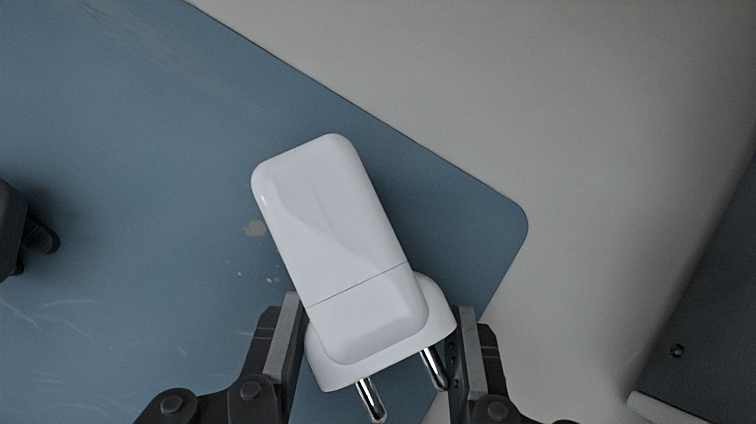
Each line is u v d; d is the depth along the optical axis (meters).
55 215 0.208
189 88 0.216
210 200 0.213
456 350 0.156
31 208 0.208
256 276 0.211
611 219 0.224
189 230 0.211
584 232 0.223
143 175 0.212
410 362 0.211
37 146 0.210
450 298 0.215
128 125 0.213
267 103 0.218
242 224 0.212
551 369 0.217
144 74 0.216
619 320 0.220
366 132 0.219
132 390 0.204
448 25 0.228
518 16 0.230
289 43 0.223
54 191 0.209
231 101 0.217
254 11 0.223
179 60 0.217
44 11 0.215
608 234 0.223
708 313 0.192
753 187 0.208
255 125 0.216
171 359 0.206
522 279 0.219
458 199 0.219
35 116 0.211
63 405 0.202
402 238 0.216
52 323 0.204
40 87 0.213
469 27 0.228
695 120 0.231
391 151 0.219
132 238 0.209
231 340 0.208
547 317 0.219
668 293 0.223
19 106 0.211
